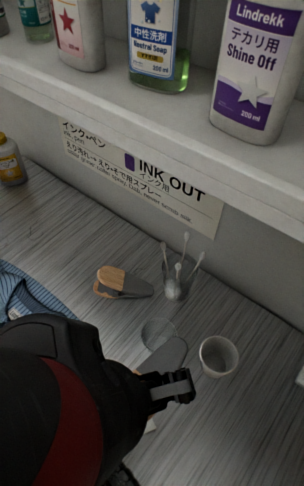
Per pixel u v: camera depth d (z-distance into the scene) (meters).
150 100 0.368
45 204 0.805
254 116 0.293
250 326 0.602
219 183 0.286
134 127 0.314
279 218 0.266
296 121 0.337
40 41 0.477
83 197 0.817
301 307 0.569
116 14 0.452
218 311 0.622
